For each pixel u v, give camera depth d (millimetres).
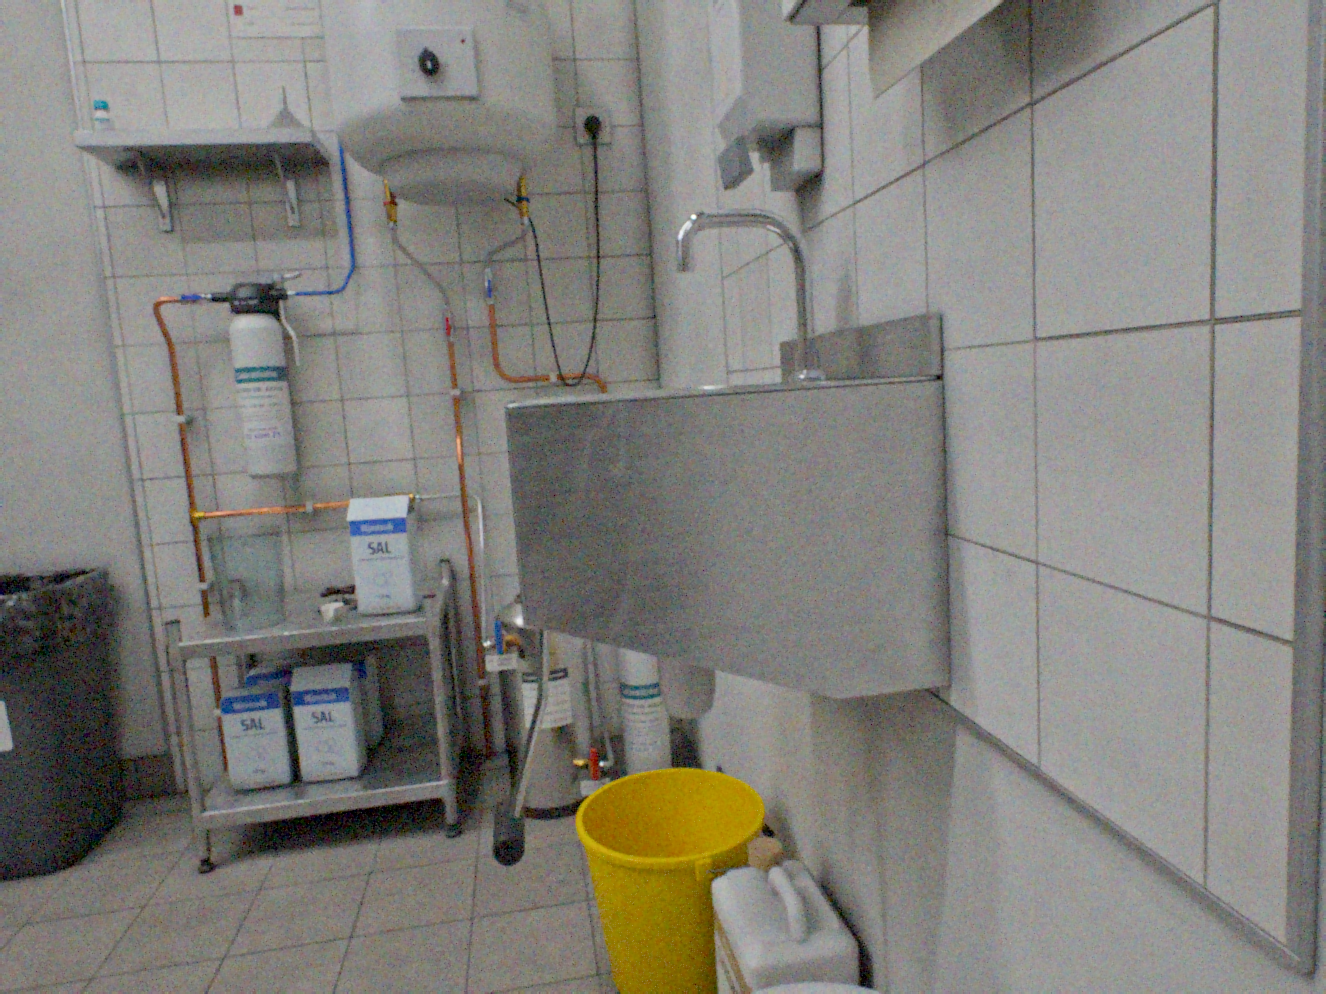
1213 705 448
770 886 1073
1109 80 485
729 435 676
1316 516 382
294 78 1926
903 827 879
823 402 685
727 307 1376
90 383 1933
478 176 1680
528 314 2067
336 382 2012
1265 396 401
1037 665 603
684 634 688
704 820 1419
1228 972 464
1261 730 419
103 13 1851
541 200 2043
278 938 1469
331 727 1776
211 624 1778
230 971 1391
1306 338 377
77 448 1944
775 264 1113
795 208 1019
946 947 804
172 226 1919
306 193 1957
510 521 2114
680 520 677
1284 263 385
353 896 1580
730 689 1630
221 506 2000
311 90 1935
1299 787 399
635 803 1417
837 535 700
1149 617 489
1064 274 538
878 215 796
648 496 670
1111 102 485
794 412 682
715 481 678
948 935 797
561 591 667
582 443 657
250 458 1890
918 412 700
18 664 1657
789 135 926
